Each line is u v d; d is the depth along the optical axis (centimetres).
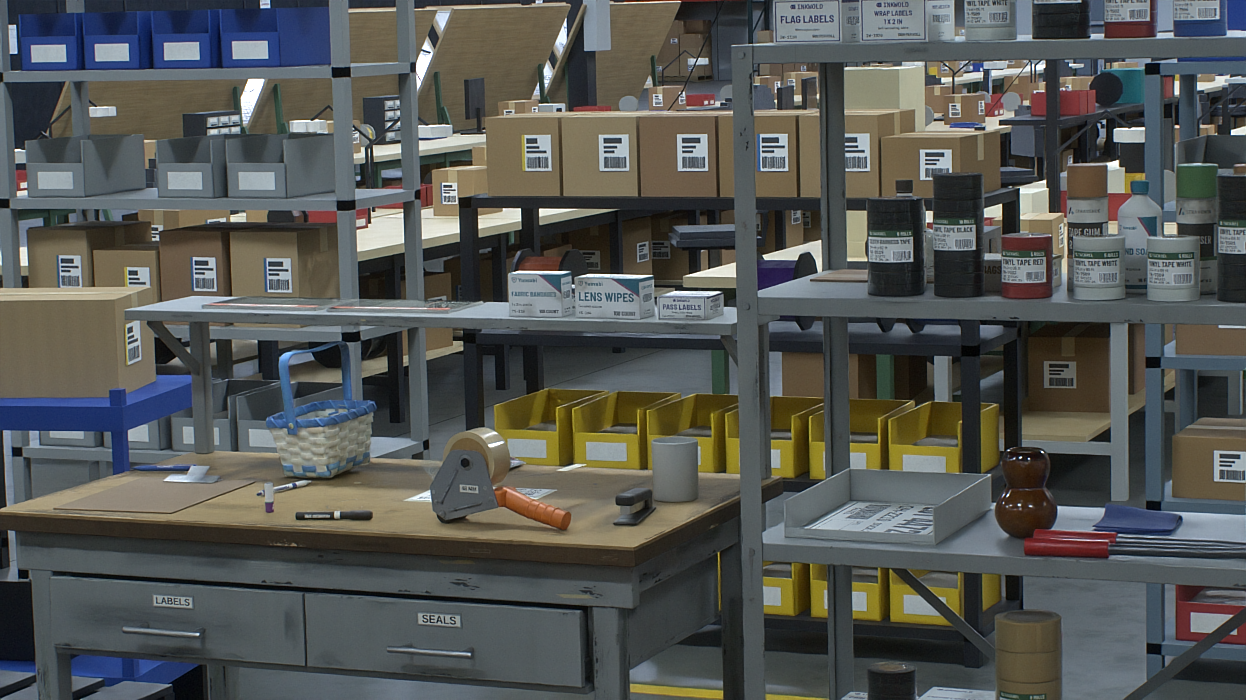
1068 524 471.4
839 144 495.6
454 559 461.9
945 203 446.8
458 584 462.2
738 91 454.0
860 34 449.7
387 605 465.1
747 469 461.3
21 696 554.4
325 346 521.1
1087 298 439.6
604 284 494.0
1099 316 436.1
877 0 447.7
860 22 449.5
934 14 446.8
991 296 448.9
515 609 456.1
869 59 445.3
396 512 481.0
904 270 451.2
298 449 513.6
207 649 479.6
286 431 513.3
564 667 454.0
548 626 454.2
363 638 467.6
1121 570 439.6
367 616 466.8
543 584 456.2
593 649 457.7
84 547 489.4
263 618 474.6
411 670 464.9
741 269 457.5
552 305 498.4
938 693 477.2
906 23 446.0
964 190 445.8
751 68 452.7
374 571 467.9
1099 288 438.7
